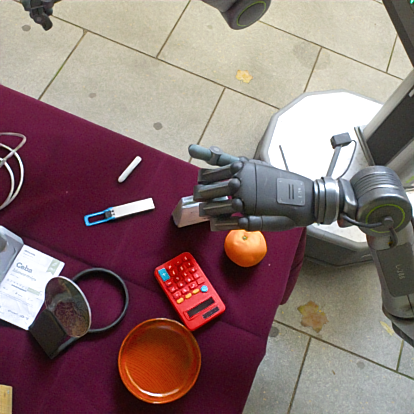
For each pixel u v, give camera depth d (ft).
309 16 6.839
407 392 4.871
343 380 4.830
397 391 4.861
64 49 6.002
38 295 2.389
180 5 6.576
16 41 5.950
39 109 2.834
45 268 2.443
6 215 2.545
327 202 1.974
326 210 1.983
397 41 6.887
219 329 2.459
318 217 2.019
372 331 5.082
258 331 2.483
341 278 5.278
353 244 4.529
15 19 6.086
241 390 2.354
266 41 6.530
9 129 2.753
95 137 2.810
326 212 1.987
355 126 5.061
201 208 2.045
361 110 5.193
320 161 4.851
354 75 6.507
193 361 2.340
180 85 6.030
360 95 5.281
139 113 5.777
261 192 1.940
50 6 2.200
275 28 6.655
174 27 6.409
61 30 6.117
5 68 5.767
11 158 2.682
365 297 5.227
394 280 2.253
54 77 5.814
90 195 2.659
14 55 5.861
